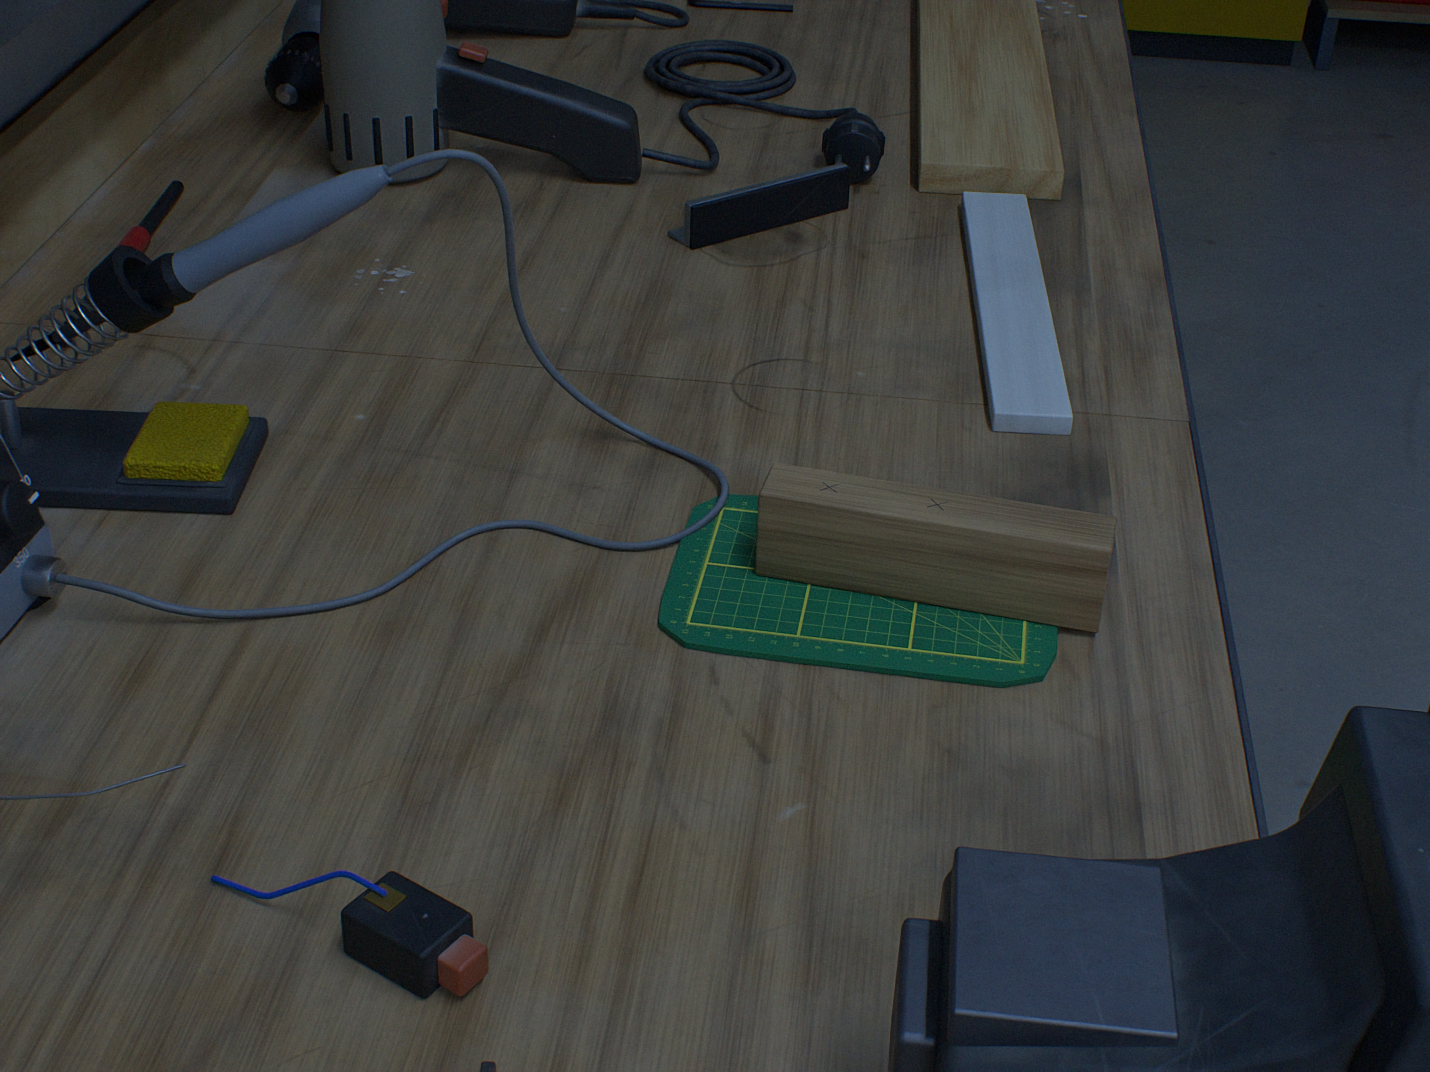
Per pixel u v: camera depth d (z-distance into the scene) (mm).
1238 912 579
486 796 794
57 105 1226
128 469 962
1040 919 581
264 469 1002
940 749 828
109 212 1263
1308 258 3435
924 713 848
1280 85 4173
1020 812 796
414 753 816
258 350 1110
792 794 801
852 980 715
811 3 1664
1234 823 794
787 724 839
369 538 951
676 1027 693
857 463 1025
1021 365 1096
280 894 732
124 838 767
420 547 946
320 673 860
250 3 1549
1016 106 1410
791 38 1587
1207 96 4104
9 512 847
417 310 1158
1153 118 3987
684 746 825
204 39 1457
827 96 1478
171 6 1392
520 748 820
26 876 748
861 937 733
